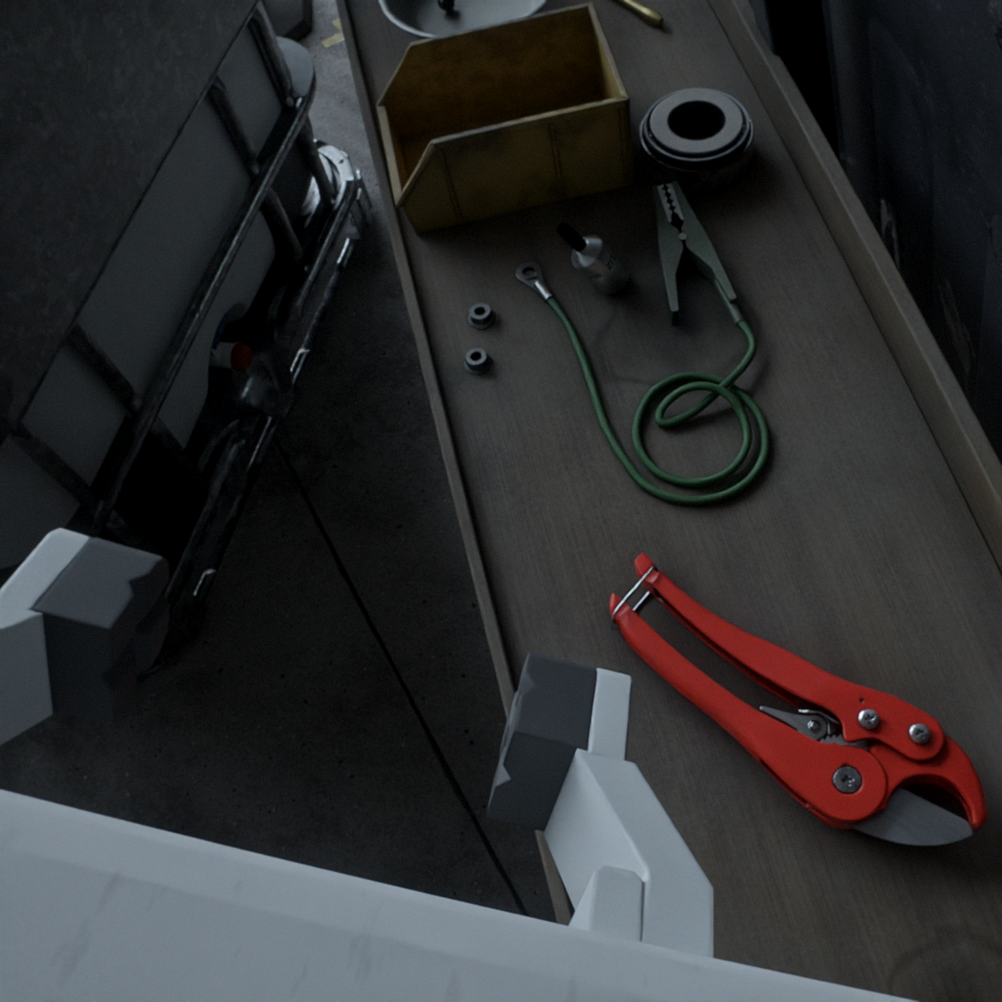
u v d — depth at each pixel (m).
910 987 0.479
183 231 1.357
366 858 1.380
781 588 0.570
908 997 0.477
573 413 0.629
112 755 1.468
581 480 0.608
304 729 1.464
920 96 0.603
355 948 0.089
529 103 0.740
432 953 0.090
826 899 0.499
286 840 1.398
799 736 0.507
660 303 0.660
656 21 0.768
